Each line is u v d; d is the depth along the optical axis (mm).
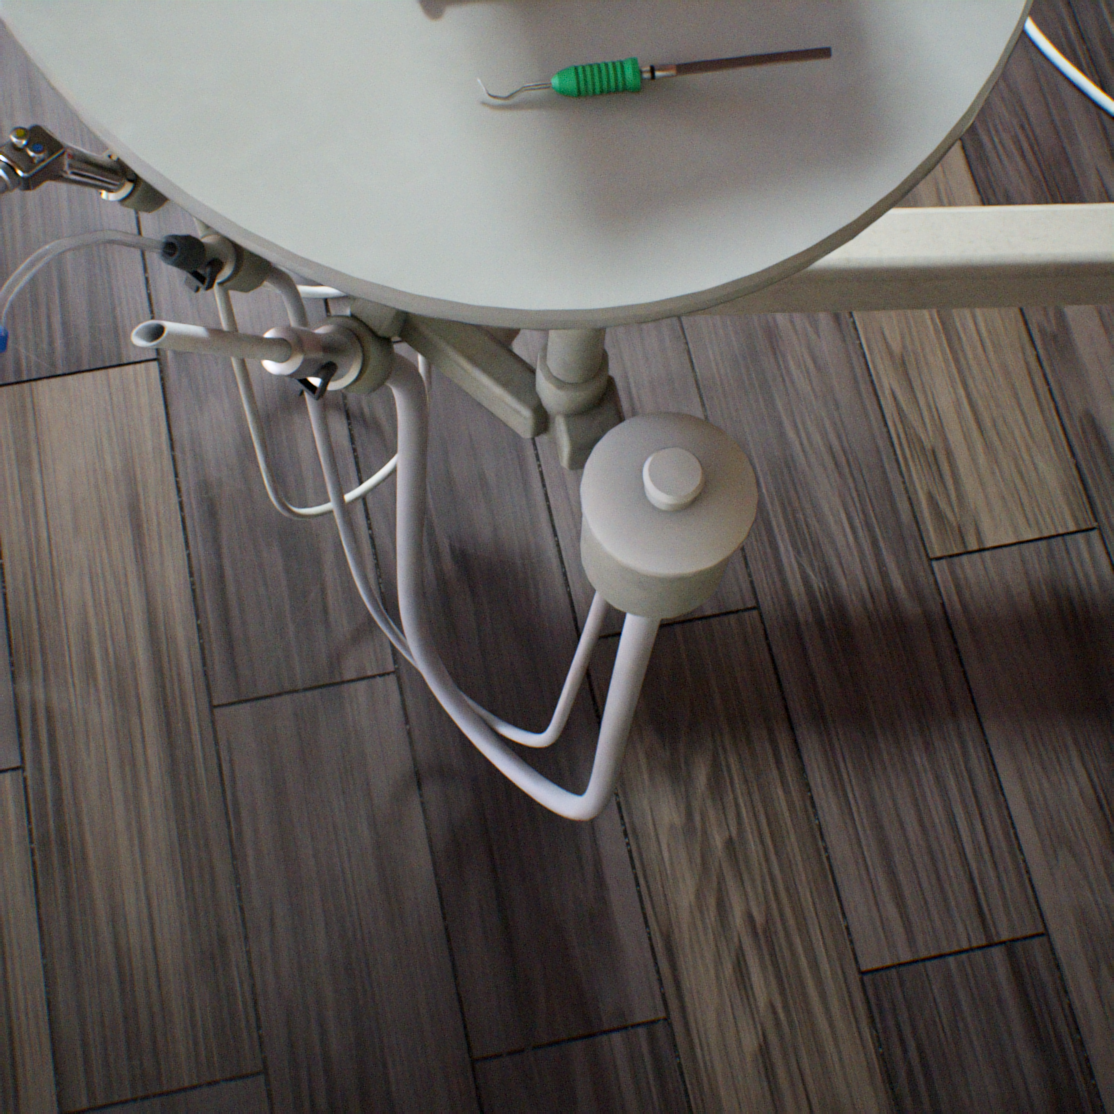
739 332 1715
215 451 1651
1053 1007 1481
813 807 1542
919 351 1713
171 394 1671
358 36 822
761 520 1641
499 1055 1455
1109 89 1837
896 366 1706
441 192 791
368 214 786
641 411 1680
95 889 1494
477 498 1641
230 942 1481
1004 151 1804
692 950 1490
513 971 1479
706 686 1578
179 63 813
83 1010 1456
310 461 1650
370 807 1528
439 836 1520
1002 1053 1466
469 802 1532
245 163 794
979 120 1818
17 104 1789
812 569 1624
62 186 1754
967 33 833
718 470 883
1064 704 1582
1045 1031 1473
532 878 1509
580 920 1497
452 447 1660
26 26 817
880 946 1496
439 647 1585
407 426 1080
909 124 813
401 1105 1436
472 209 788
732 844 1525
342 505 1298
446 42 822
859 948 1495
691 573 868
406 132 803
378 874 1506
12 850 1504
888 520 1645
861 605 1612
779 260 781
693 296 774
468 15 828
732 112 812
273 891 1498
